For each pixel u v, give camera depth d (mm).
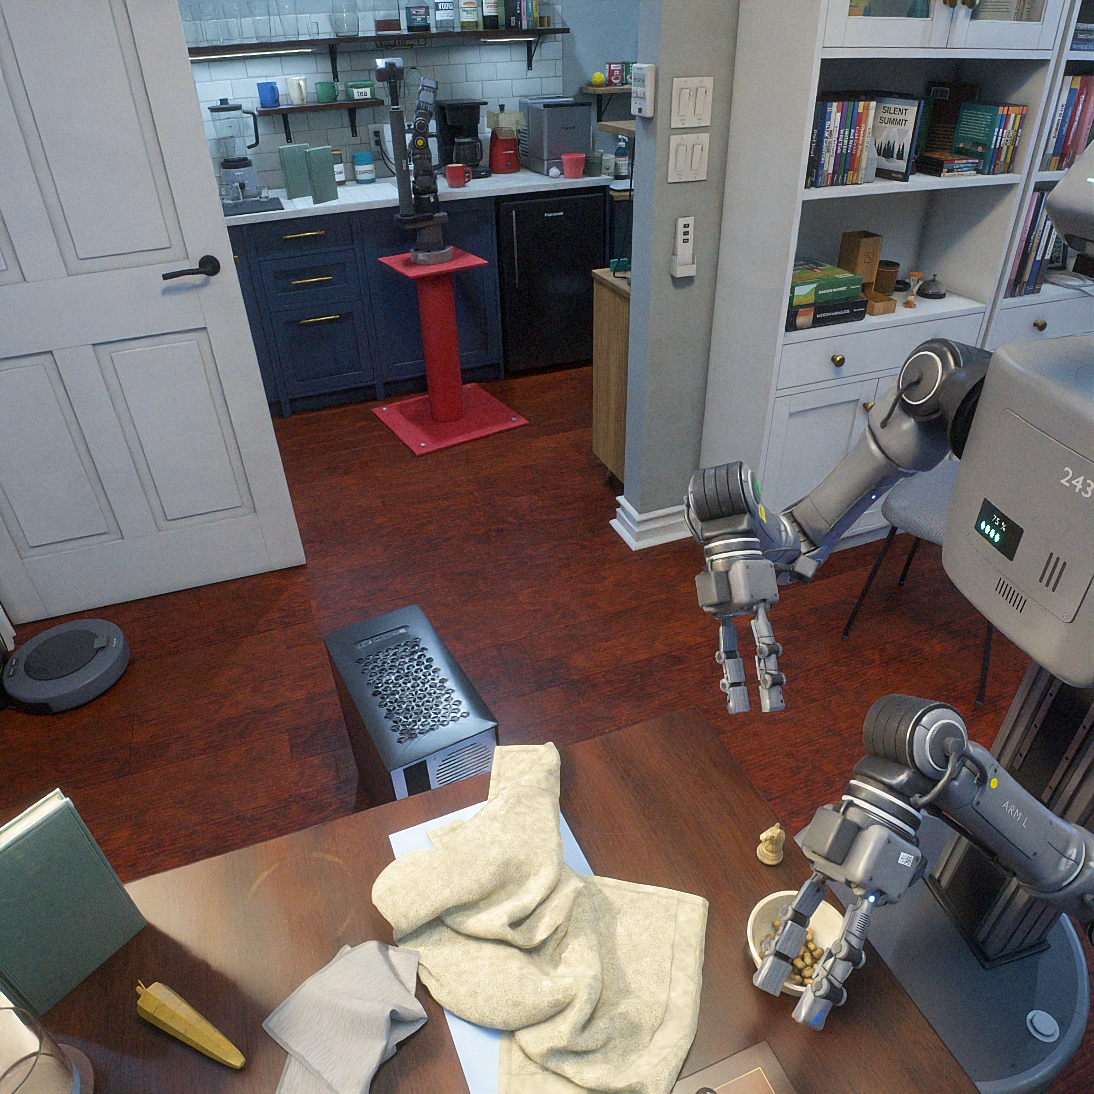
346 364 3525
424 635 1609
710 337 2305
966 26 1707
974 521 822
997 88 1991
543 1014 669
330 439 3352
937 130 2109
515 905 738
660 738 970
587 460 3132
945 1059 652
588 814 880
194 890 809
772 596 833
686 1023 671
